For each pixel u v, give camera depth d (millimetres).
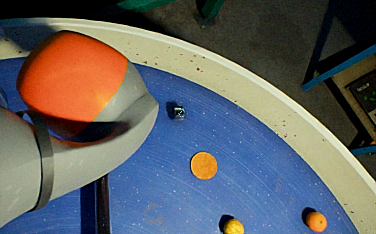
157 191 846
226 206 868
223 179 891
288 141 960
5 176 208
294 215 895
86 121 311
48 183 239
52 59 290
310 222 863
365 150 1764
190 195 859
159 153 881
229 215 861
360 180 855
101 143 278
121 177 840
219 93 973
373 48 1474
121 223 804
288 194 912
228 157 915
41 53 294
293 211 899
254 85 888
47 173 234
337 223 912
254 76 879
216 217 853
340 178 900
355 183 871
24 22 803
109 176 836
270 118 947
